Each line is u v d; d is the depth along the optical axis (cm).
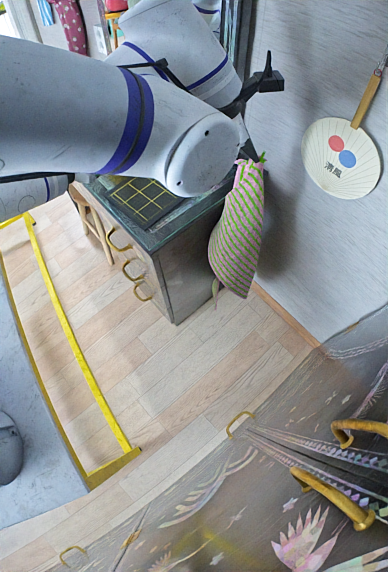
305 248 88.9
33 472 49.3
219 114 24.8
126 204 71.2
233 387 117.9
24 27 116.7
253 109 67.2
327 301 97.0
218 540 29.8
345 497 17.0
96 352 124.4
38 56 13.0
